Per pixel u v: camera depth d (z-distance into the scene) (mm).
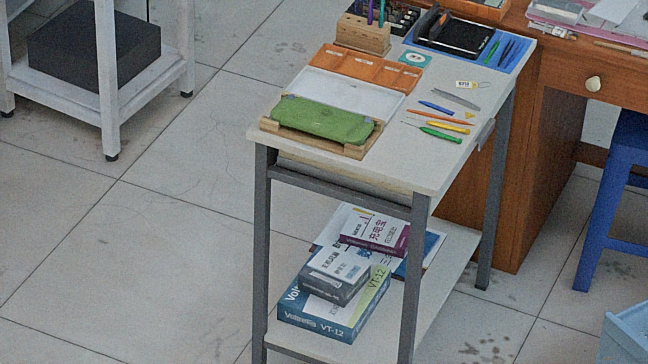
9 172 4405
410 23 3672
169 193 4363
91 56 4420
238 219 4291
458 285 4117
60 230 4222
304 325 3716
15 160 4448
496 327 4000
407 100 3454
